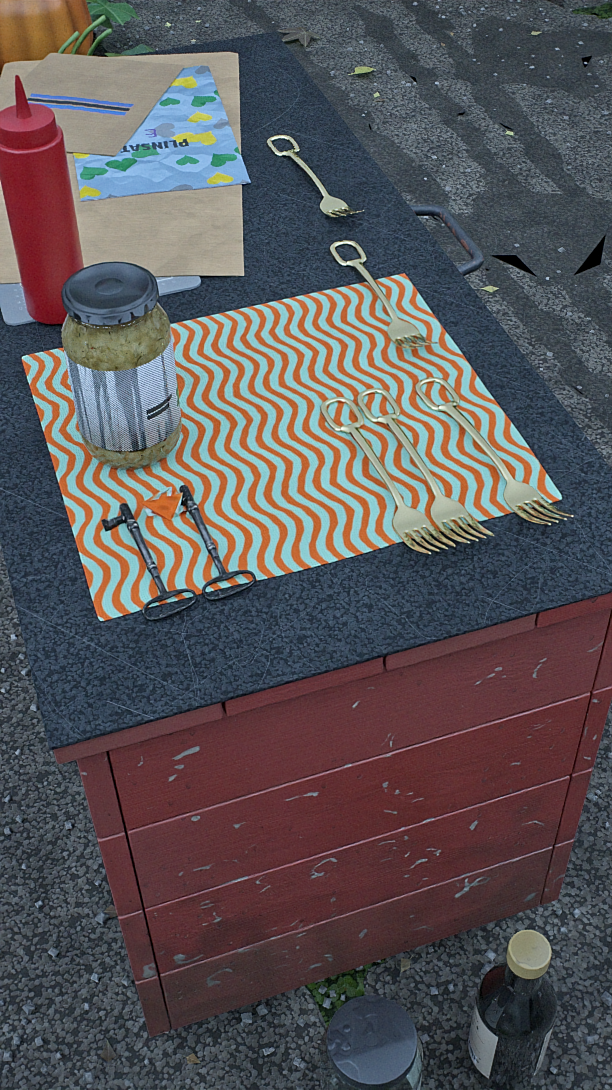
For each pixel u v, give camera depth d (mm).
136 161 1246
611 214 2185
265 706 824
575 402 1828
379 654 803
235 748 846
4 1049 1177
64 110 1329
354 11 2813
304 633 816
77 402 888
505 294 2020
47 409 981
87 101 1341
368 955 1145
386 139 2388
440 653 827
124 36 2744
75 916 1270
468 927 1175
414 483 914
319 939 1089
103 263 862
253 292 1090
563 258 2090
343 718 864
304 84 1369
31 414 978
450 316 1060
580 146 2355
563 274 2057
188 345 1036
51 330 1056
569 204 2210
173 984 1056
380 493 907
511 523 884
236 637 814
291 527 884
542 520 885
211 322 1059
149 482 919
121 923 958
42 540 880
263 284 1099
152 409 882
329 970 1139
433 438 948
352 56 2650
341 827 967
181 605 835
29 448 950
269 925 1040
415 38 2704
